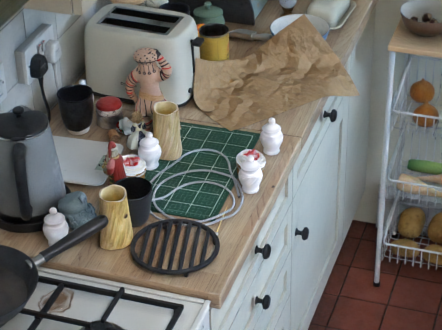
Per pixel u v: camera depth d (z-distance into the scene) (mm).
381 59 3696
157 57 2694
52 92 2917
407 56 3591
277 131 2700
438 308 3675
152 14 2925
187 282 2360
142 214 2489
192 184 2637
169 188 2626
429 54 3265
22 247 2464
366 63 3577
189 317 2306
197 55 2923
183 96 2896
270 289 2835
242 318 2650
